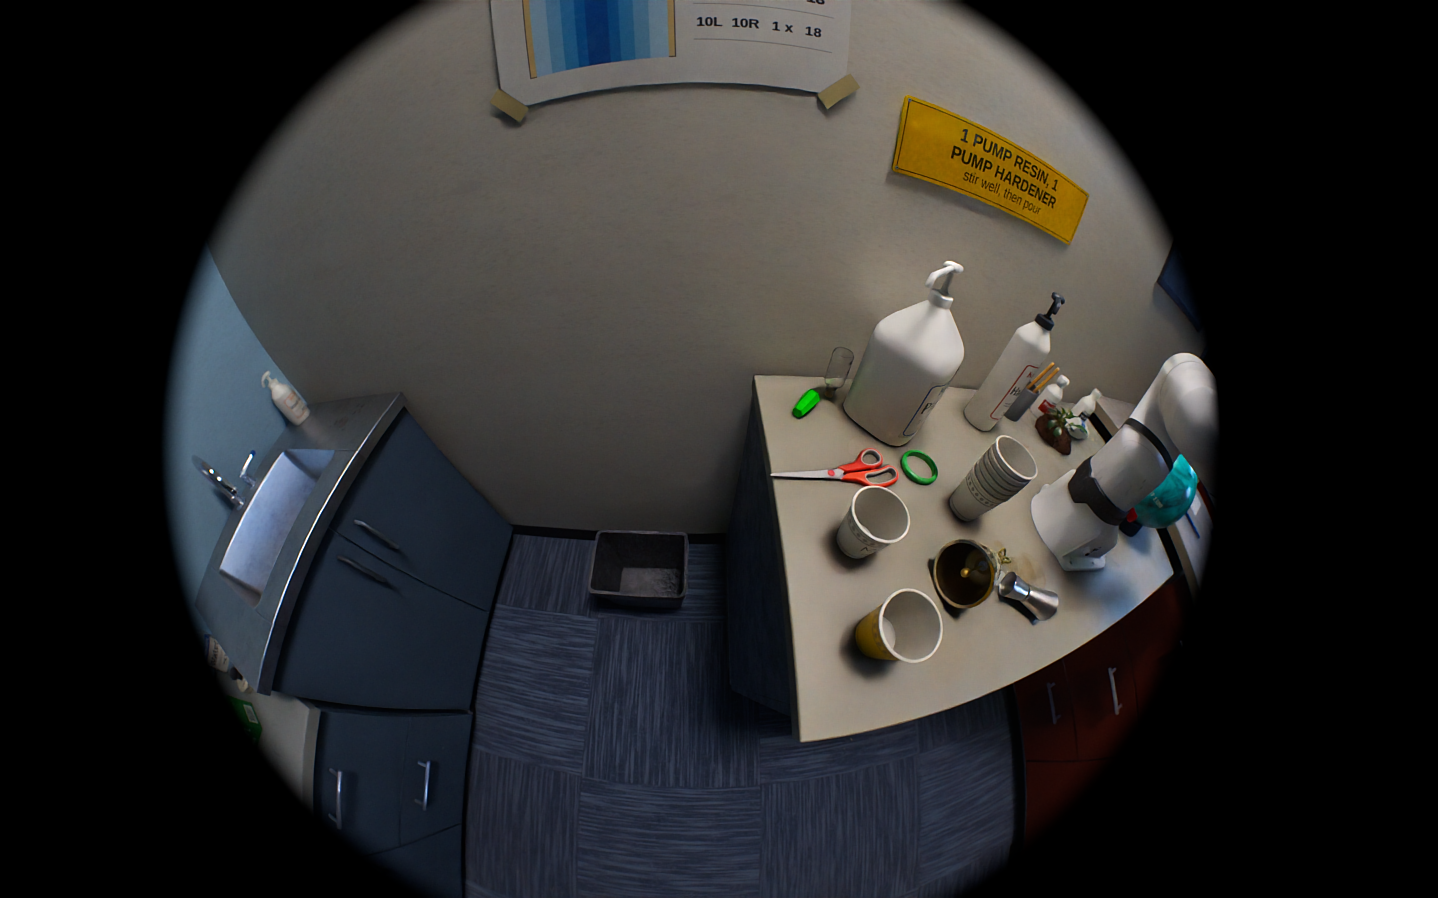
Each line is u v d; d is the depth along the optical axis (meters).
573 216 0.397
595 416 0.742
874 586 0.349
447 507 0.847
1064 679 0.501
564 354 0.602
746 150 0.324
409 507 0.688
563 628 1.086
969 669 0.262
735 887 0.463
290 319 0.434
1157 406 0.170
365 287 0.430
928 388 0.388
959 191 0.309
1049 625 0.268
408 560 0.664
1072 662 0.496
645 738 0.838
